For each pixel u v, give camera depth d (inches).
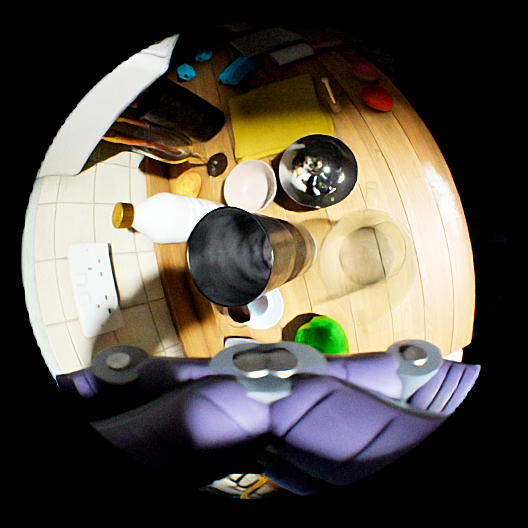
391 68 20.24
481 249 25.56
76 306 9.45
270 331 17.05
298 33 12.94
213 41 17.85
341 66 12.49
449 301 11.30
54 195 8.42
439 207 11.34
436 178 11.14
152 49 3.98
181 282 19.26
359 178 13.66
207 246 10.83
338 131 13.82
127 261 14.93
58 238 9.04
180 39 16.39
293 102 14.70
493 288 28.84
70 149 7.18
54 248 8.60
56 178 8.32
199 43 19.04
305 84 14.01
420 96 28.99
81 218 11.27
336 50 12.07
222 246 12.02
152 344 14.87
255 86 16.02
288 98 14.82
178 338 17.49
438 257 11.69
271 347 2.14
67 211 9.93
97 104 5.39
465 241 10.46
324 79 9.69
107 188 13.83
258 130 16.10
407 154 11.92
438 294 11.76
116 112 7.37
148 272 16.66
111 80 4.11
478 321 31.94
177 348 17.03
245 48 15.33
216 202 18.20
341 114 13.51
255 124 16.14
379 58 17.41
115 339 11.97
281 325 16.65
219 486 12.66
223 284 11.09
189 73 17.74
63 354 7.02
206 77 18.24
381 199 13.19
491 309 28.68
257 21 14.31
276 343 2.21
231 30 15.25
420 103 33.25
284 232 10.07
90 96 3.92
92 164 12.14
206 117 15.16
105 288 11.39
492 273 29.39
